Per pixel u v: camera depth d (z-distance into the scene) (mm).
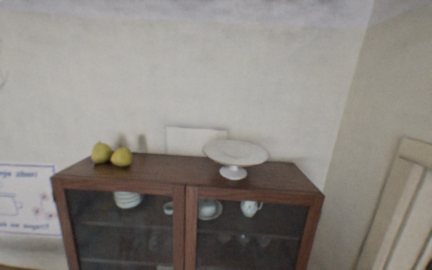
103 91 863
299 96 831
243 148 801
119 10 763
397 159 572
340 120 854
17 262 1205
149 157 874
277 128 878
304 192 645
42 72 850
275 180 718
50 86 867
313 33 757
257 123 876
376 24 699
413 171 527
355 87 778
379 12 690
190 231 699
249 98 844
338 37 757
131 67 826
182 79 832
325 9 731
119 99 871
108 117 899
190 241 713
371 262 644
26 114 912
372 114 686
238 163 628
